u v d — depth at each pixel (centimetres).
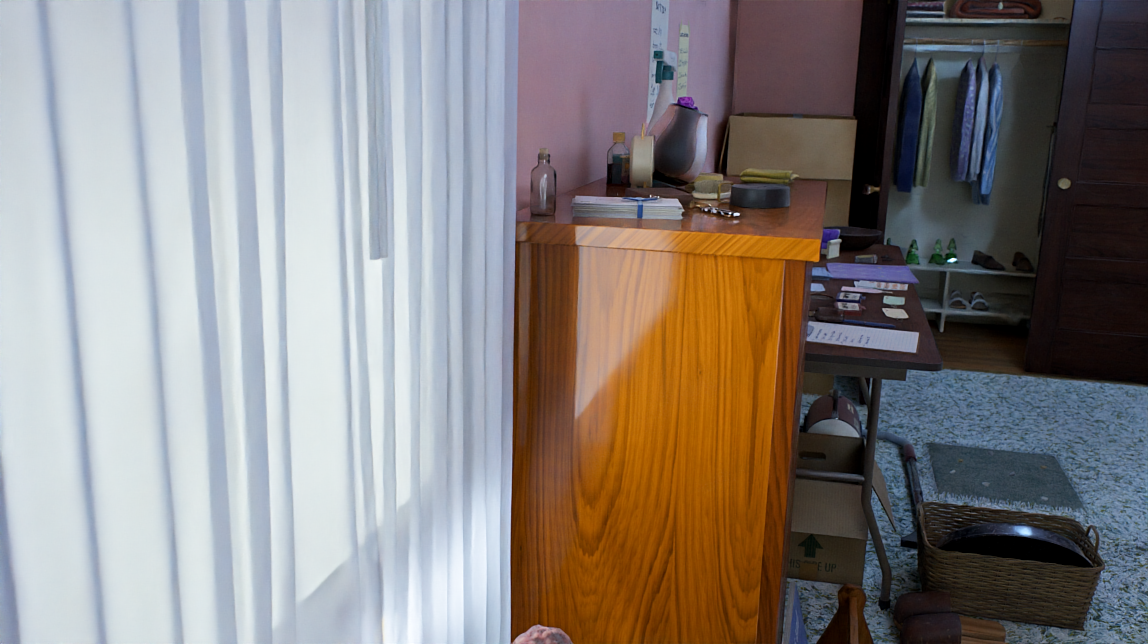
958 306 574.9
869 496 262.9
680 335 146.9
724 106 464.7
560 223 146.7
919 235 598.7
